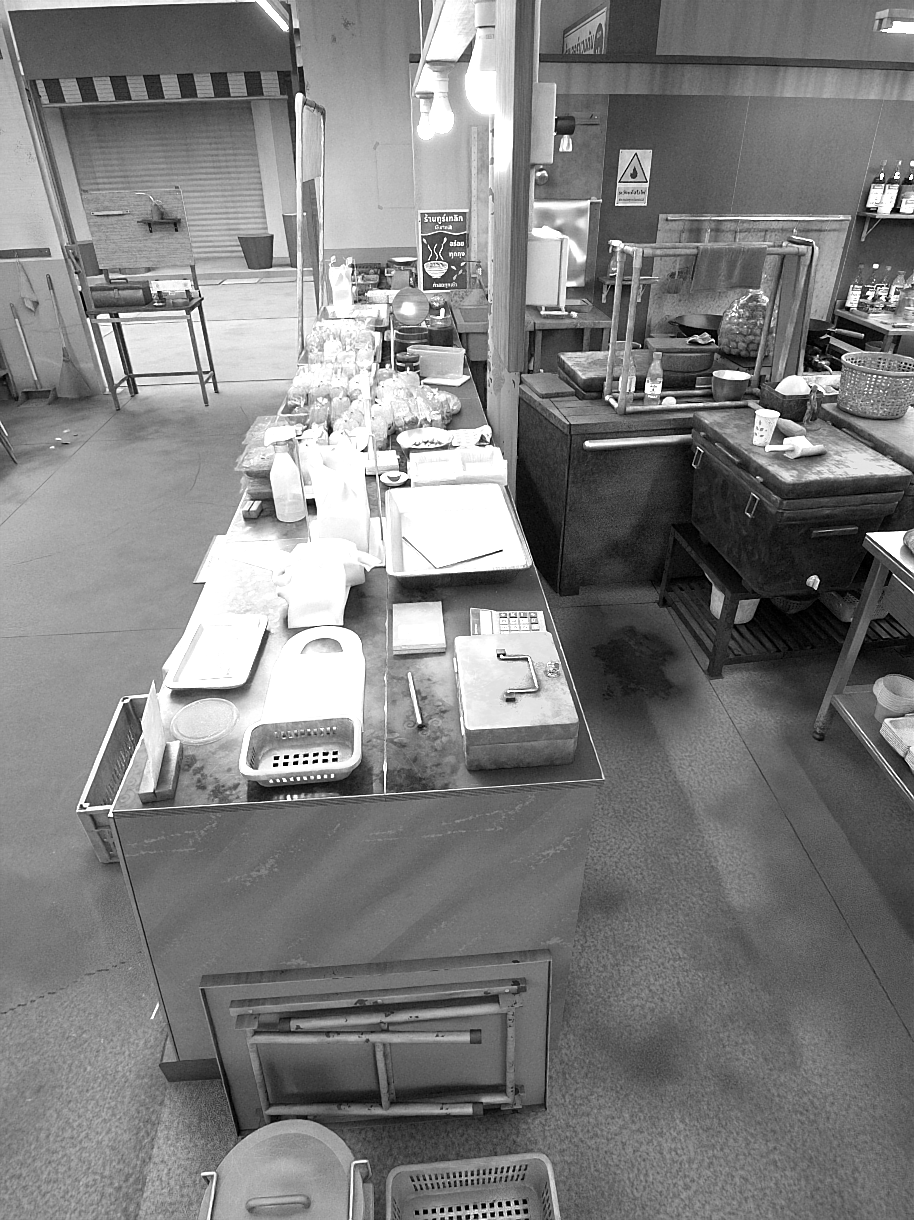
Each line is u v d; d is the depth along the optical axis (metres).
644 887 1.992
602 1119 1.507
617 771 2.365
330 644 1.419
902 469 2.225
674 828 2.164
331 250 5.607
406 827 1.139
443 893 1.247
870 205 4.306
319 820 1.113
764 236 4.385
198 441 5.061
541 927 1.334
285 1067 1.425
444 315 3.012
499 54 0.704
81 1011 1.707
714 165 4.200
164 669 2.452
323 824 1.119
